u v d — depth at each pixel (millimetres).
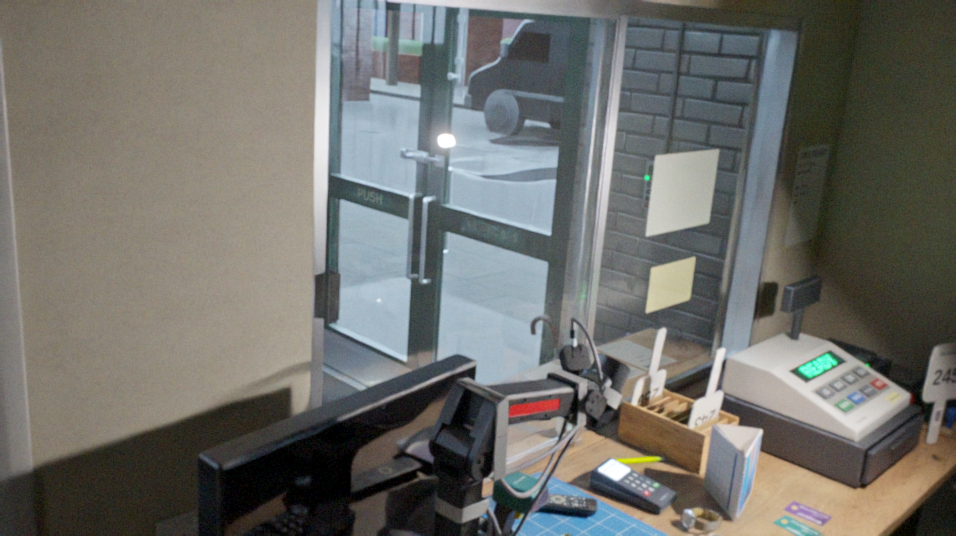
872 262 2720
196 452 1338
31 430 1150
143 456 1276
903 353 2695
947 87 2502
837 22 2538
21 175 1067
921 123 2564
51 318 1134
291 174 1341
